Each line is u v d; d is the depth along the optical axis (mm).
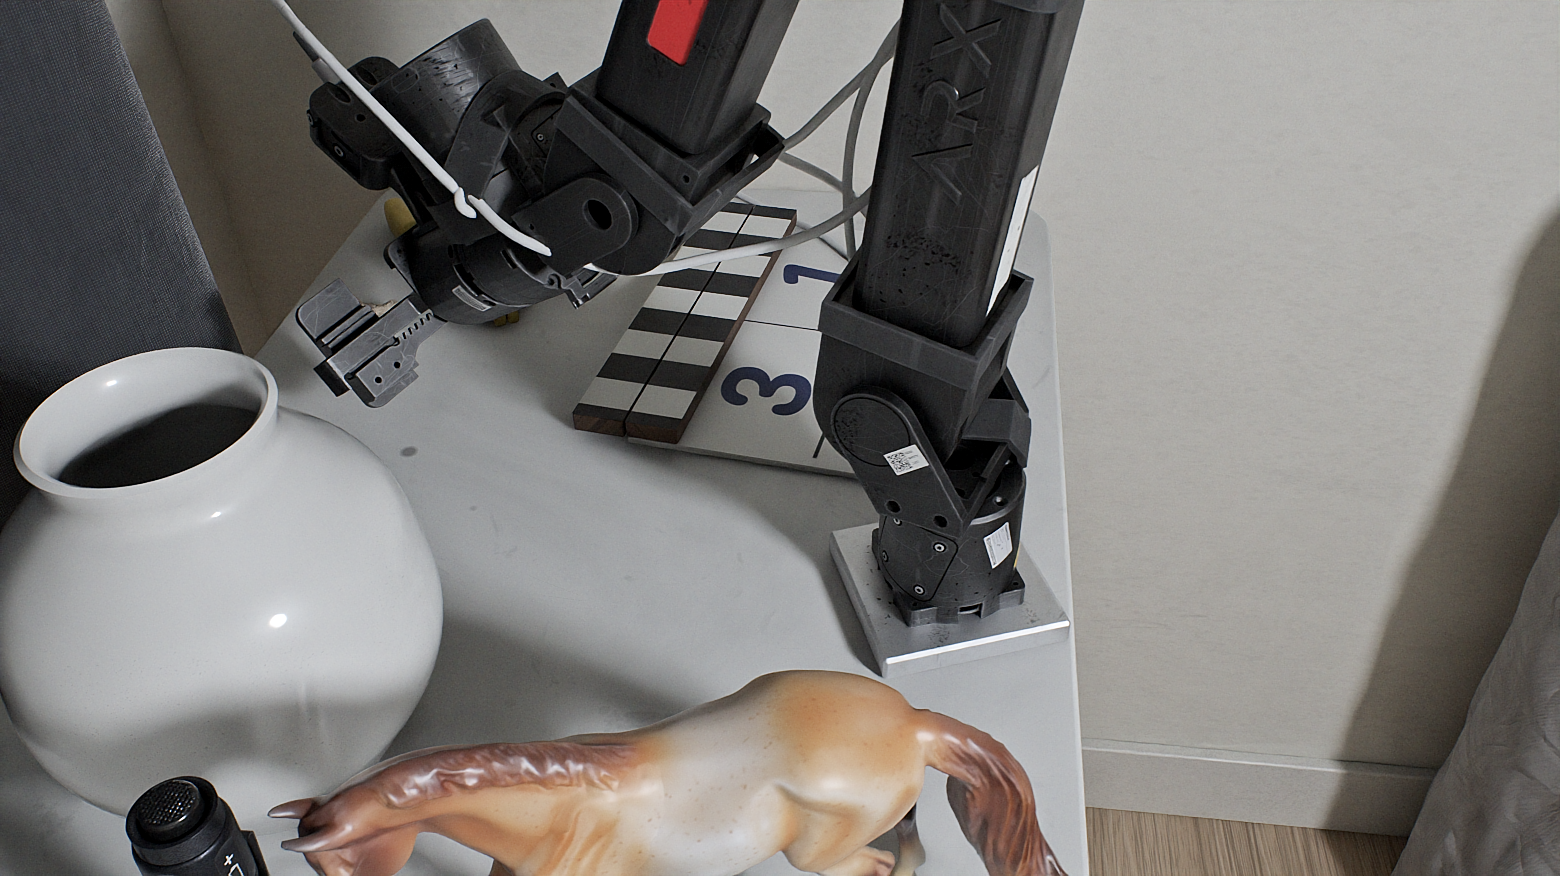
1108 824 1332
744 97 489
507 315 768
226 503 412
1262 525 1108
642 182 489
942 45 409
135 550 402
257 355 750
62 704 406
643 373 706
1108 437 1072
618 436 685
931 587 547
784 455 664
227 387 451
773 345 742
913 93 424
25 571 411
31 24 590
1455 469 1048
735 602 588
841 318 482
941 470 497
